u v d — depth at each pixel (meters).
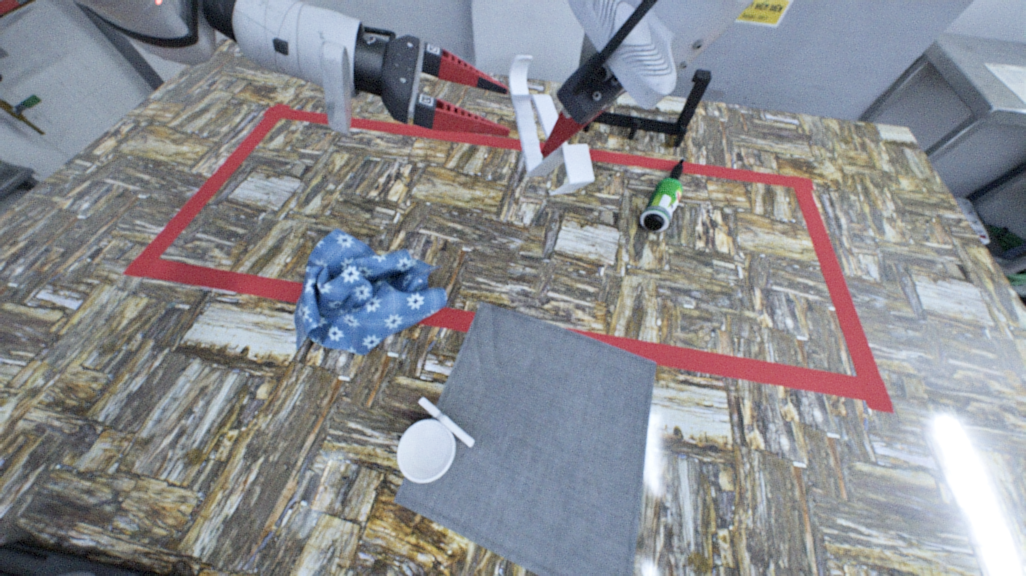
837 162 0.775
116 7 0.240
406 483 0.432
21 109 1.028
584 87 0.239
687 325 0.557
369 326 0.486
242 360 0.504
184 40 0.300
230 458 0.440
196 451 0.443
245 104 0.811
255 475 0.432
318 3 1.389
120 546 0.392
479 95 0.861
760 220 0.678
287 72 0.352
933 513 0.435
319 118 0.794
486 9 1.085
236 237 0.616
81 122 1.255
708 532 0.417
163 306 0.544
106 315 0.533
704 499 0.434
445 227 0.643
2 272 0.565
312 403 0.477
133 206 0.644
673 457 0.458
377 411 0.475
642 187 0.714
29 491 0.416
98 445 0.443
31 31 1.104
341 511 0.416
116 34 1.209
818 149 0.796
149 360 0.500
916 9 0.884
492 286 0.582
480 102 0.846
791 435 0.477
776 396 0.503
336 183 0.691
